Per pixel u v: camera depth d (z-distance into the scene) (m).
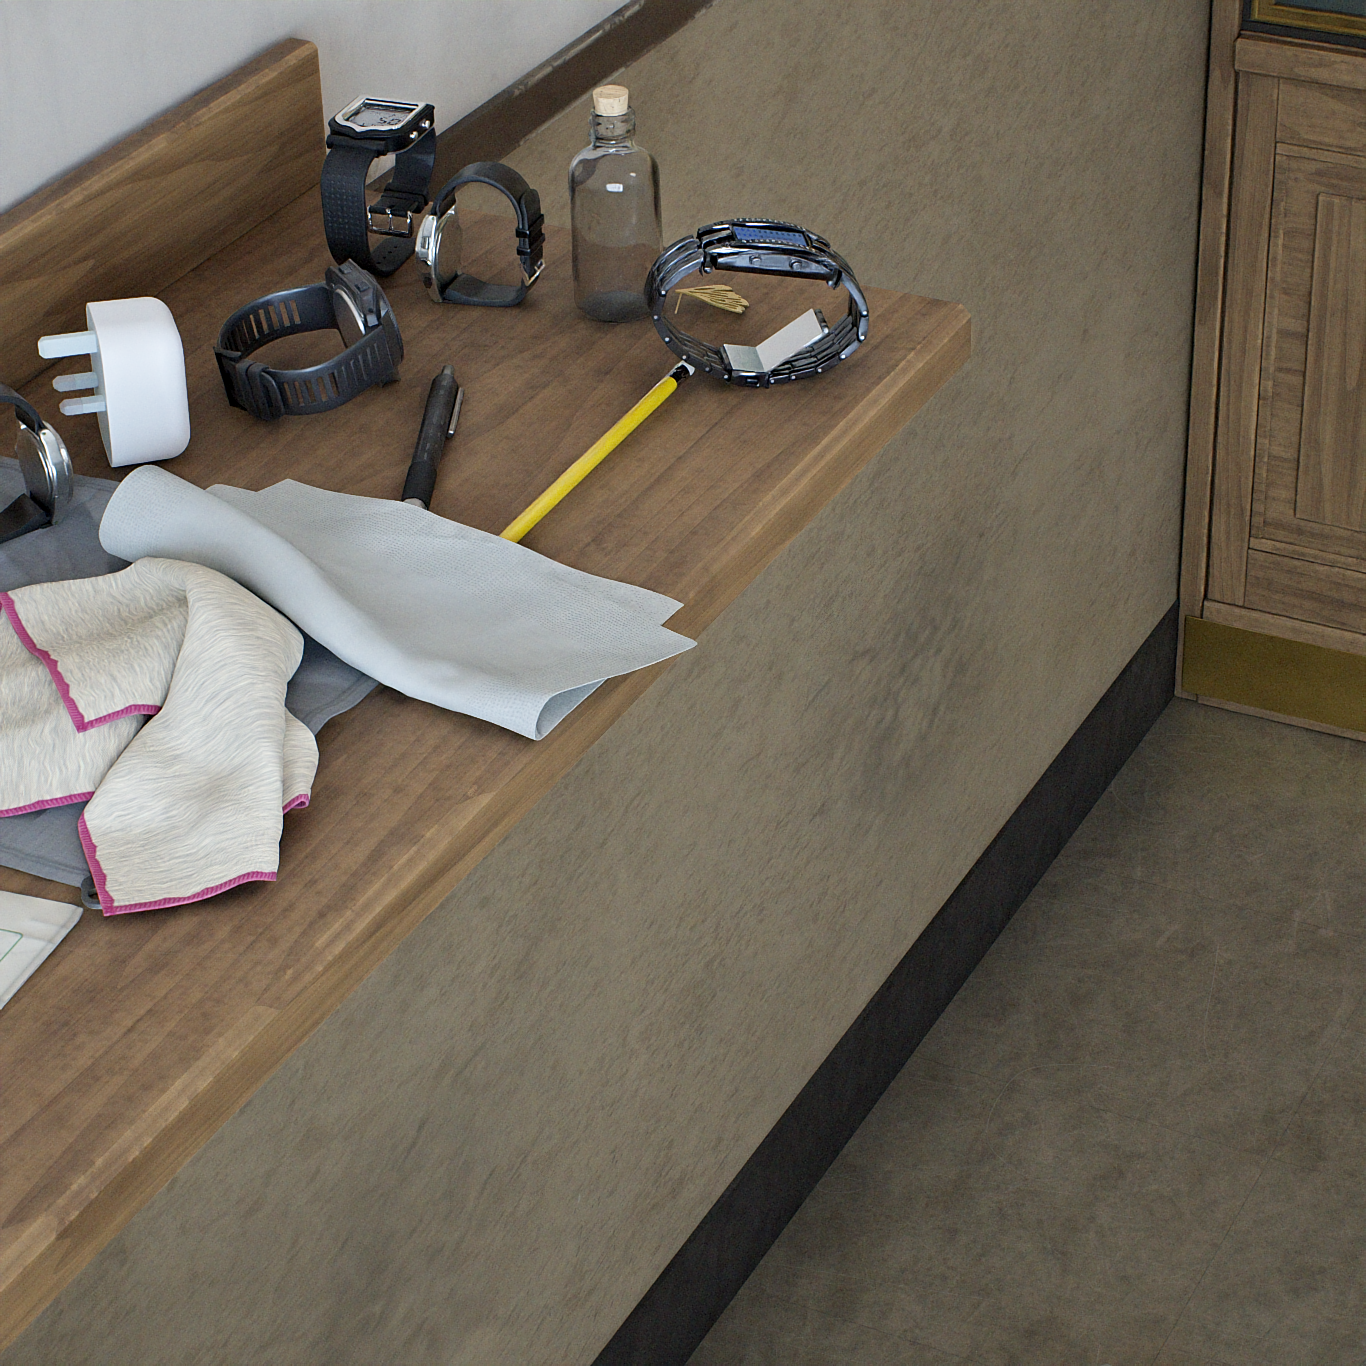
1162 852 3.002
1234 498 3.085
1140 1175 2.635
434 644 1.268
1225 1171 2.636
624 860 2.193
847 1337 2.490
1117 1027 2.792
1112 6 2.660
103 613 1.301
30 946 1.122
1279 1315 2.497
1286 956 2.868
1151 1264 2.548
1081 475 2.845
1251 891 2.949
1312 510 3.056
